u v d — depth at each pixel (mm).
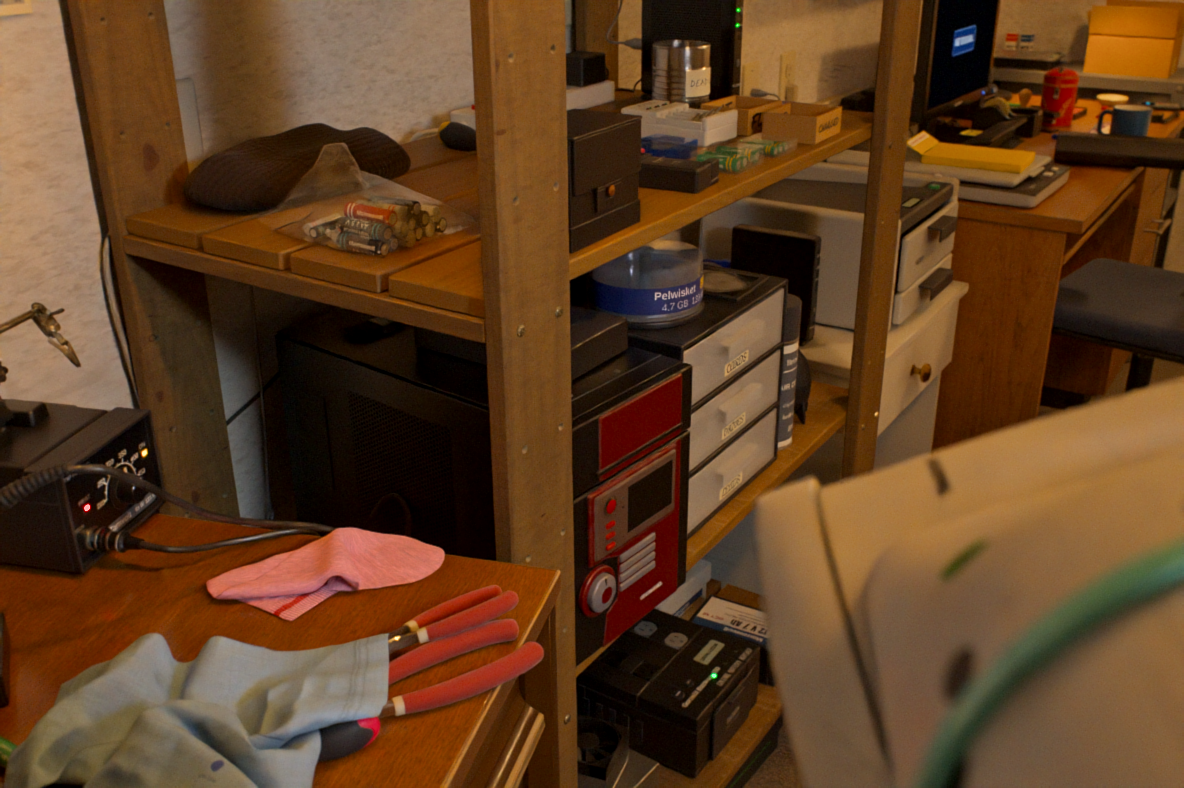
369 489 1223
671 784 1551
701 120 1381
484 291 871
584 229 991
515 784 855
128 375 1196
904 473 252
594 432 1042
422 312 916
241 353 1318
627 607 1162
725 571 2097
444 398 1096
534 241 881
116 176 1090
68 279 1115
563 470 991
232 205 1088
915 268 1939
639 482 1111
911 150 2372
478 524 1125
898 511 238
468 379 1118
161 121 1118
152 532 971
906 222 1888
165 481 1216
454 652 805
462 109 1454
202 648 797
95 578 907
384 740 734
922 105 2481
